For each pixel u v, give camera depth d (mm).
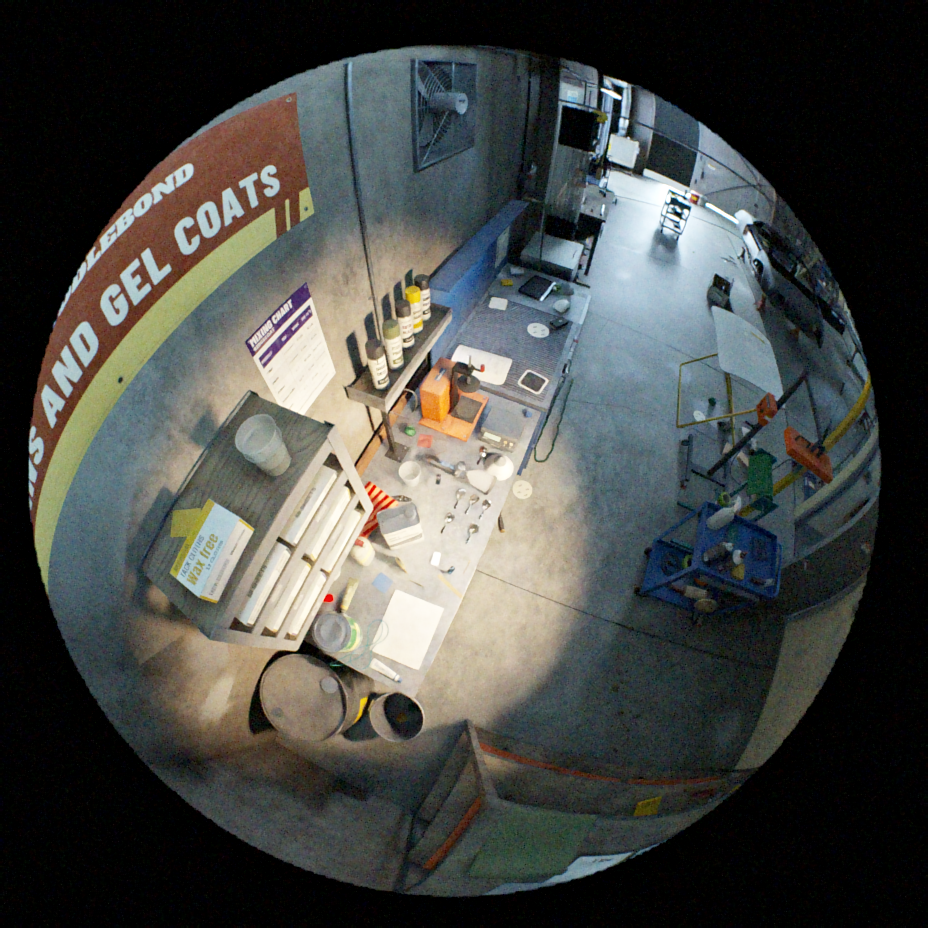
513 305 2549
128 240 371
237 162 506
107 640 579
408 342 1555
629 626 2334
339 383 1423
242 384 924
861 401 1051
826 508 2291
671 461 2958
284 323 980
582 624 2356
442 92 956
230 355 835
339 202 917
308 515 954
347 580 1636
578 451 2986
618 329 3726
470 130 1322
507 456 1942
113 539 609
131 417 594
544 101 1813
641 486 2845
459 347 2265
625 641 2285
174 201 425
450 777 1751
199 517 707
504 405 2093
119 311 452
